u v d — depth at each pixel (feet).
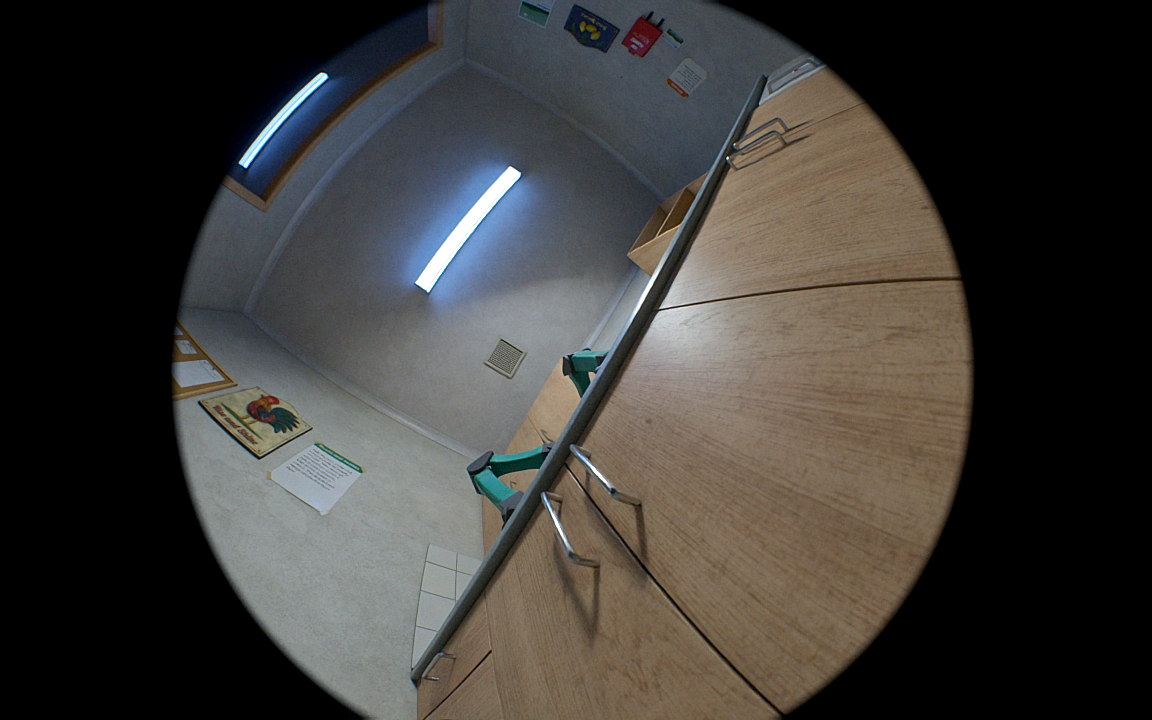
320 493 2.336
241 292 3.428
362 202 4.840
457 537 3.443
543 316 6.969
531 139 6.118
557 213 6.728
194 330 1.828
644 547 0.651
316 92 3.132
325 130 3.051
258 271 3.740
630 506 0.789
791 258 0.692
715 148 5.057
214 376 1.876
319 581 1.390
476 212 5.684
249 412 2.170
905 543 0.171
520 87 5.550
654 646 0.429
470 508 4.409
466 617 1.185
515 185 6.209
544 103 5.949
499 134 5.780
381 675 0.979
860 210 0.464
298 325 4.659
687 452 0.723
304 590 1.185
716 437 0.665
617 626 0.540
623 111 5.331
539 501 1.305
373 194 4.911
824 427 0.419
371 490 3.132
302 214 4.174
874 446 0.305
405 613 1.751
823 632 0.201
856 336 0.418
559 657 0.587
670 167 6.490
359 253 5.063
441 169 5.441
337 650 0.928
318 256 4.628
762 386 0.613
